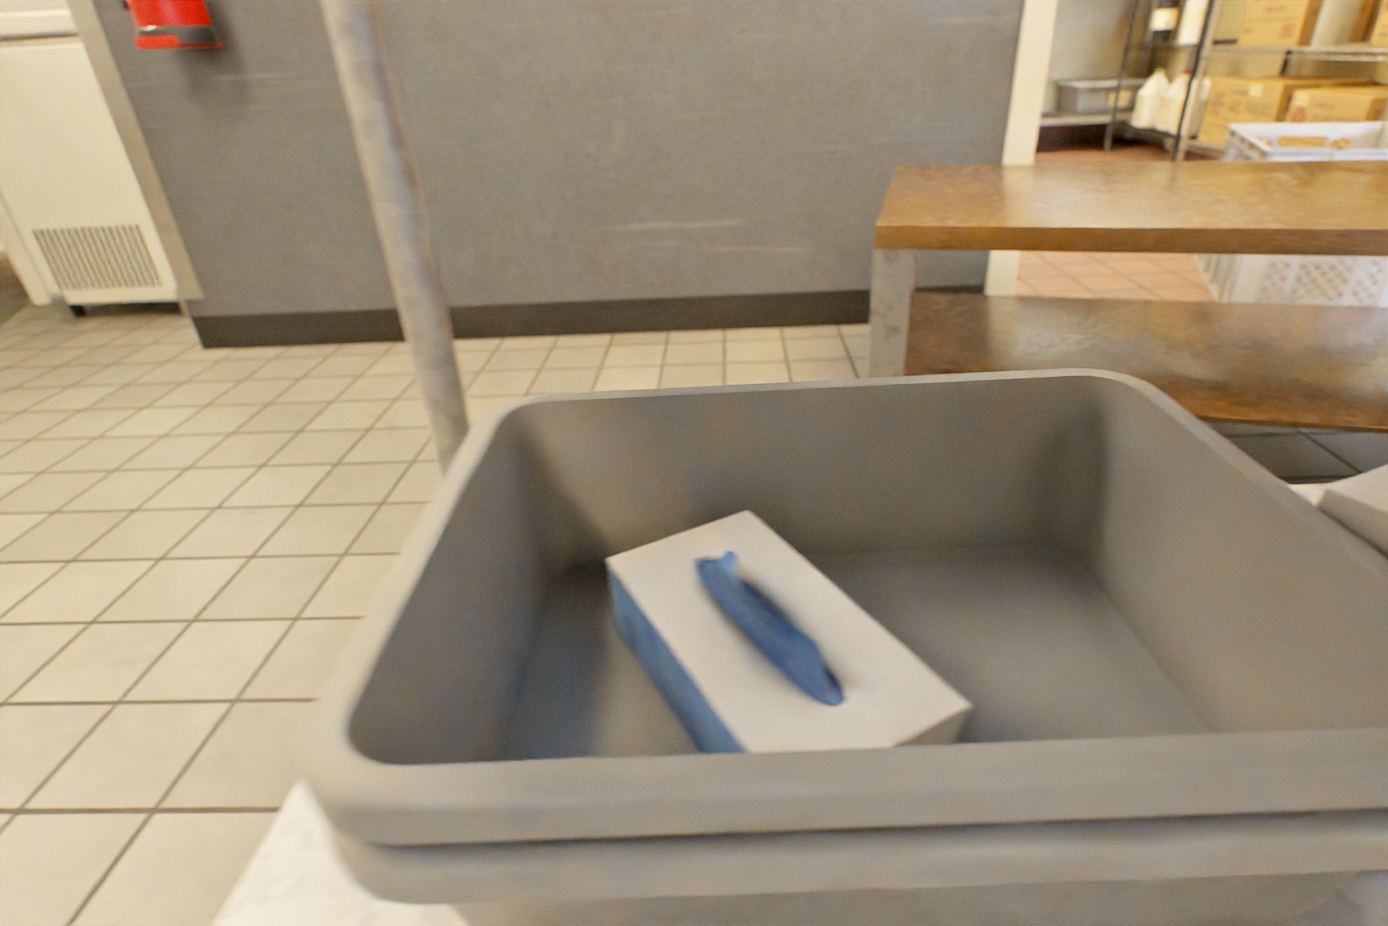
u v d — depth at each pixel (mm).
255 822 793
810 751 298
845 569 647
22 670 1016
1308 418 1120
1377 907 426
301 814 514
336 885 468
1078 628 569
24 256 2354
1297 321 1470
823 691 439
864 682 440
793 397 607
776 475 631
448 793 289
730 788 285
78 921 709
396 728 363
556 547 646
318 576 1171
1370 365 1274
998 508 642
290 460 1522
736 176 1886
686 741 495
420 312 693
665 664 495
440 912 450
